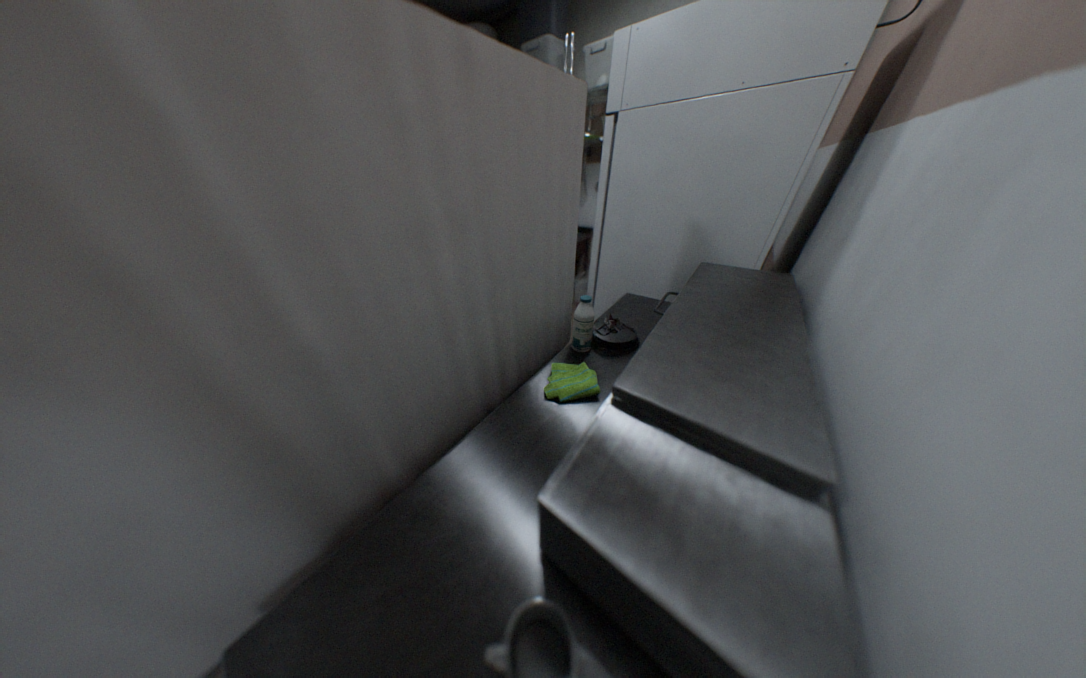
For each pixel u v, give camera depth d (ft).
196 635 1.445
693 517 1.171
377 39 1.260
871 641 0.898
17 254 0.777
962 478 0.830
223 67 0.953
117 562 1.127
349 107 1.261
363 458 1.938
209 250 1.056
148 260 0.948
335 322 1.507
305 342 1.404
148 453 1.096
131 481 1.091
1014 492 0.703
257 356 1.280
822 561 1.026
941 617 0.746
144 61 0.830
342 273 1.452
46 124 0.748
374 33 1.245
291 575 1.788
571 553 1.309
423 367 2.114
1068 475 0.625
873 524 1.063
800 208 5.596
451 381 2.438
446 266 1.989
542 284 3.176
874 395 1.341
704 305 2.726
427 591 1.504
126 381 0.997
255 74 1.010
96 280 0.885
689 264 4.463
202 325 1.099
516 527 1.761
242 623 1.621
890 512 1.014
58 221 0.801
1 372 0.809
